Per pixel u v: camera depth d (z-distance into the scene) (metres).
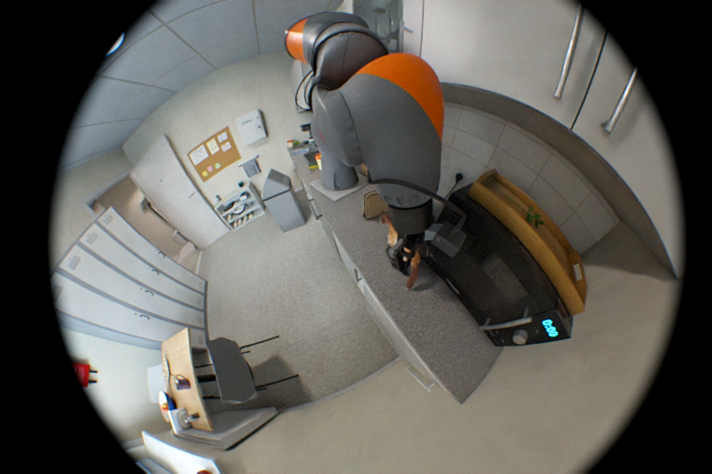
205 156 0.816
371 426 0.220
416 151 0.111
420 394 0.316
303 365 0.805
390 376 0.631
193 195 0.909
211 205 1.329
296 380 0.702
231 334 0.822
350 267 0.966
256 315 1.023
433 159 0.121
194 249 1.469
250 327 0.931
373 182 0.154
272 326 0.986
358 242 0.505
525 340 0.125
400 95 0.070
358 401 0.461
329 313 1.123
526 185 0.252
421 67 0.054
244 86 0.543
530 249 0.146
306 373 0.761
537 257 0.133
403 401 0.321
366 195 0.490
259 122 1.033
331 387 0.704
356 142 0.108
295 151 1.383
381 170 0.140
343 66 0.084
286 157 1.780
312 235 1.680
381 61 0.055
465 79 0.104
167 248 0.940
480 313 0.278
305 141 1.591
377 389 0.531
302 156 1.187
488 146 0.317
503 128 0.222
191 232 1.129
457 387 0.193
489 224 0.195
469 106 0.268
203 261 1.331
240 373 0.318
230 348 0.389
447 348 0.276
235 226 1.710
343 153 0.119
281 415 0.371
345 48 0.060
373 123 0.091
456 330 0.306
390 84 0.064
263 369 0.696
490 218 0.203
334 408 0.438
